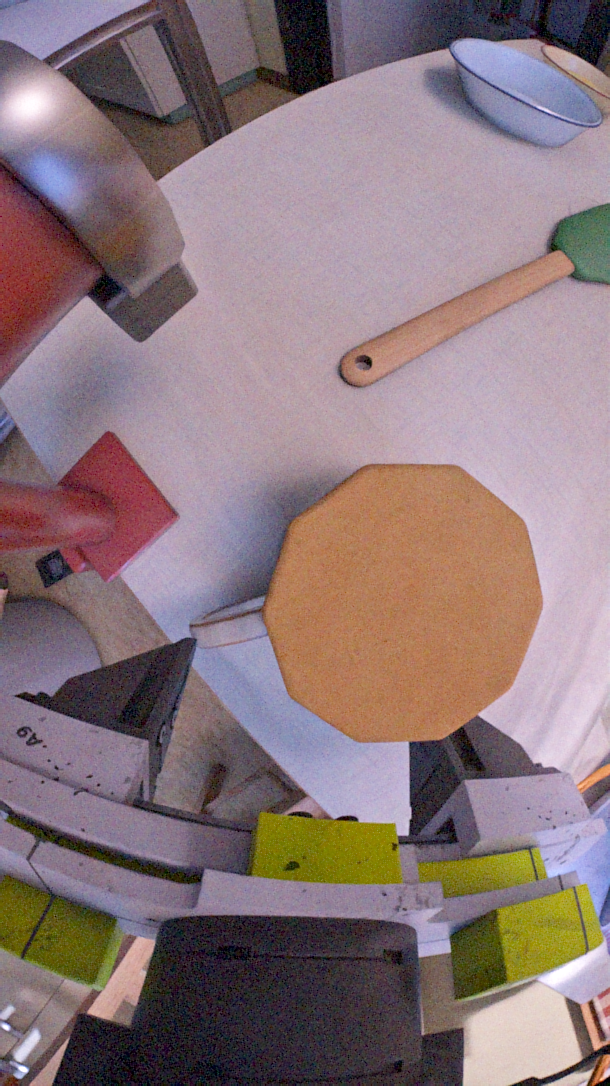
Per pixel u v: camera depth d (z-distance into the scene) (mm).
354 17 556
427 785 104
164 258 54
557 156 145
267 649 191
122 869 58
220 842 67
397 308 177
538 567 165
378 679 91
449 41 709
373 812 180
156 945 51
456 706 87
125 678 118
